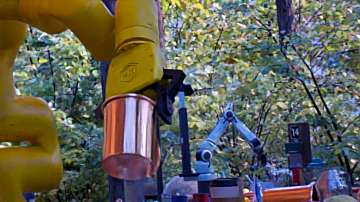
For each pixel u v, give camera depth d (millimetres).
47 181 1948
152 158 1408
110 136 1421
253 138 5633
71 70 13797
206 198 5390
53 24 1803
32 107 1981
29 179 1920
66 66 13696
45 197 12704
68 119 13251
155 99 1532
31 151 1950
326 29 49204
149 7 1650
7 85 1974
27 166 1918
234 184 1795
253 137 5638
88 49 1703
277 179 6226
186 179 5635
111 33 1680
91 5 1648
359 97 46836
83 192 12780
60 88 13859
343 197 1669
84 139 13700
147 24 1613
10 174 1893
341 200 1660
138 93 1524
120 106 1442
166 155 12046
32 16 1821
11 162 1903
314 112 15491
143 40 1590
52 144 1977
